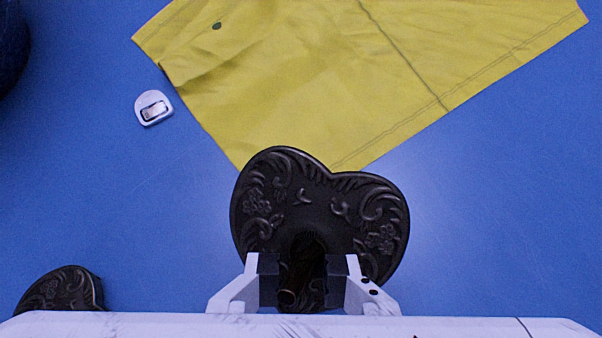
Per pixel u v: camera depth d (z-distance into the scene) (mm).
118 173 392
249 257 174
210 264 366
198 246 370
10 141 405
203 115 406
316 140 395
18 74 420
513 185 381
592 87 408
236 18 411
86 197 386
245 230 204
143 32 436
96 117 410
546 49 421
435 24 431
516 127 398
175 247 371
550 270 358
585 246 363
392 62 419
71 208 383
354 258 177
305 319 131
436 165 388
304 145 394
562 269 358
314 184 193
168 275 363
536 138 394
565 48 422
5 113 414
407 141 396
